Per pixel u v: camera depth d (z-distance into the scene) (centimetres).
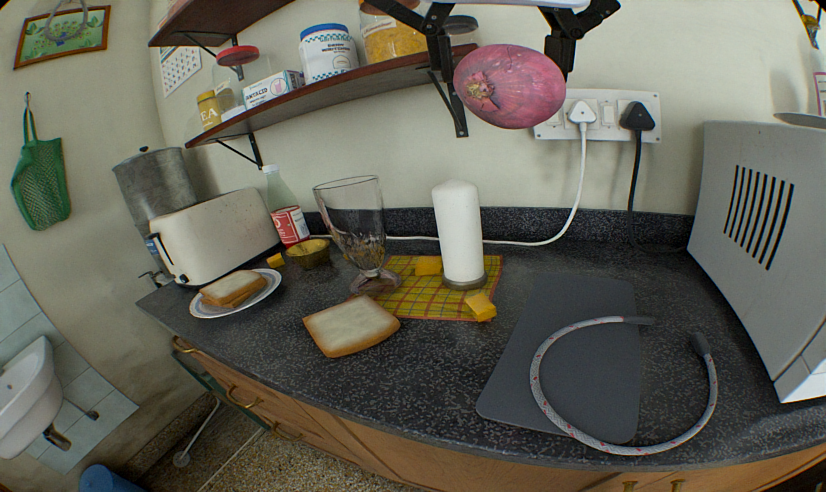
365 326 32.1
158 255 71.3
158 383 84.8
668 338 22.8
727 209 23.4
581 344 25.0
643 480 19.2
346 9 37.1
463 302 35.9
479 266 37.5
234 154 71.4
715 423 12.1
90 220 62.2
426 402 22.3
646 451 12.5
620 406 17.3
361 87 39.5
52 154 42.6
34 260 43.6
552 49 13.4
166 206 66.6
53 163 43.8
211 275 50.3
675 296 28.5
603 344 24.3
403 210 59.9
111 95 54.1
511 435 17.8
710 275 28.0
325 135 57.5
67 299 55.2
